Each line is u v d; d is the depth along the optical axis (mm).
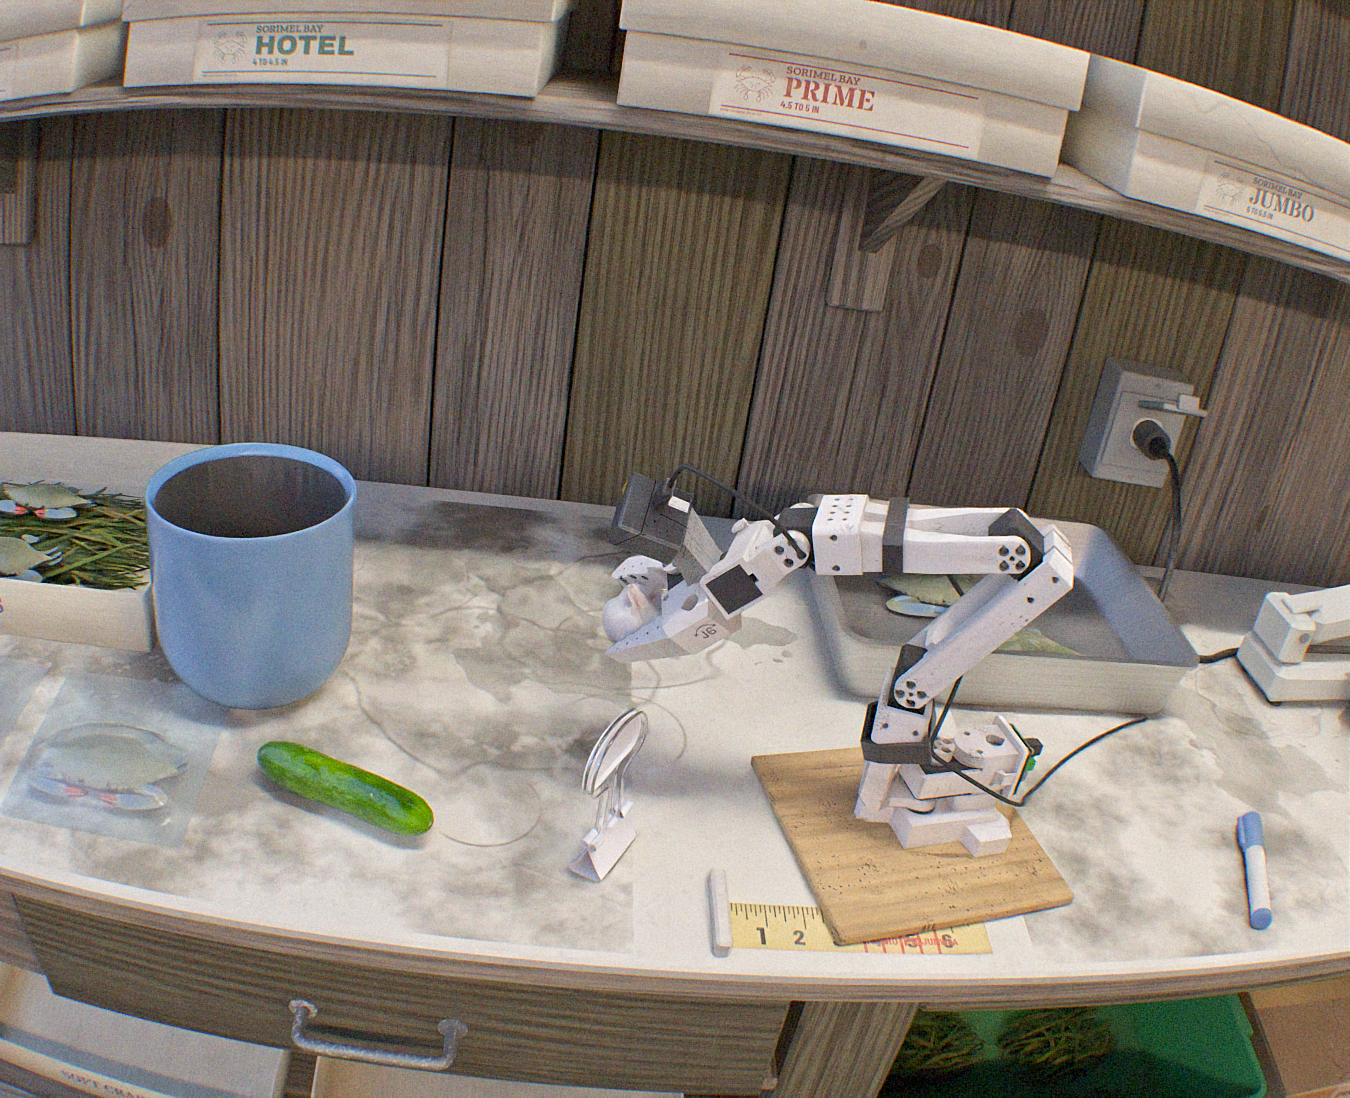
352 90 755
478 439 1177
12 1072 1047
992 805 803
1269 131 776
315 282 1084
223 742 787
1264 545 1286
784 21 738
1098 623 1123
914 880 759
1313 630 996
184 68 729
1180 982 733
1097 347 1155
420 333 1118
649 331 1129
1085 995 728
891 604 1082
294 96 752
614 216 1070
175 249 1053
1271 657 1031
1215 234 832
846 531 692
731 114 776
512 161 1038
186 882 663
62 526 968
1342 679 1023
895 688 732
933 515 716
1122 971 714
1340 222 821
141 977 733
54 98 725
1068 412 1191
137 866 664
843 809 816
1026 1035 1370
